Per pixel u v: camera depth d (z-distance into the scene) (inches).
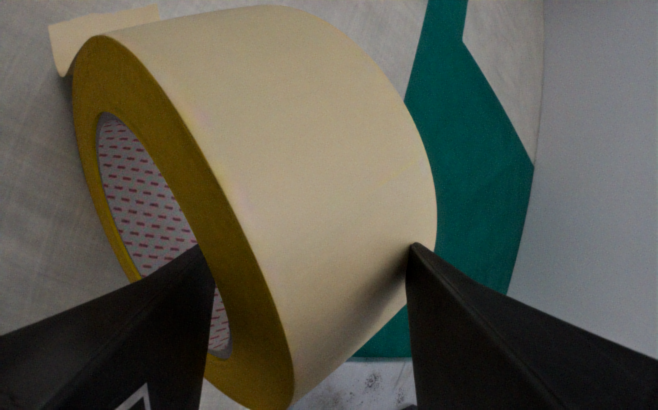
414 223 3.75
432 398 2.66
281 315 2.65
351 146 3.30
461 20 15.27
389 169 3.52
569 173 22.17
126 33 3.26
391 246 3.51
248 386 3.88
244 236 2.55
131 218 5.75
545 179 23.28
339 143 3.23
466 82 15.56
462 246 16.11
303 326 2.81
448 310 2.61
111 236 5.96
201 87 2.84
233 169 2.63
